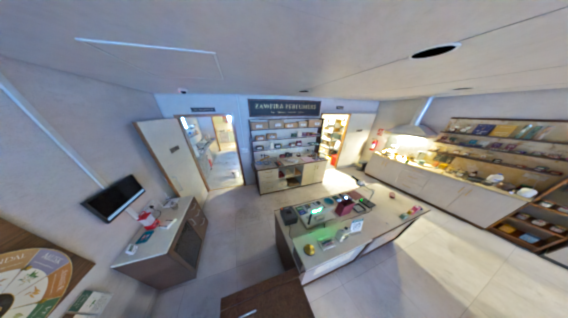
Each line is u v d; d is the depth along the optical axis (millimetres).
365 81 1253
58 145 723
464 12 370
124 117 1228
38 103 667
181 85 1343
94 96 971
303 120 2793
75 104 839
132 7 345
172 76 1005
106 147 1009
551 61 692
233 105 2196
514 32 454
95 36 464
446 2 337
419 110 2437
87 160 861
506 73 915
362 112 3191
